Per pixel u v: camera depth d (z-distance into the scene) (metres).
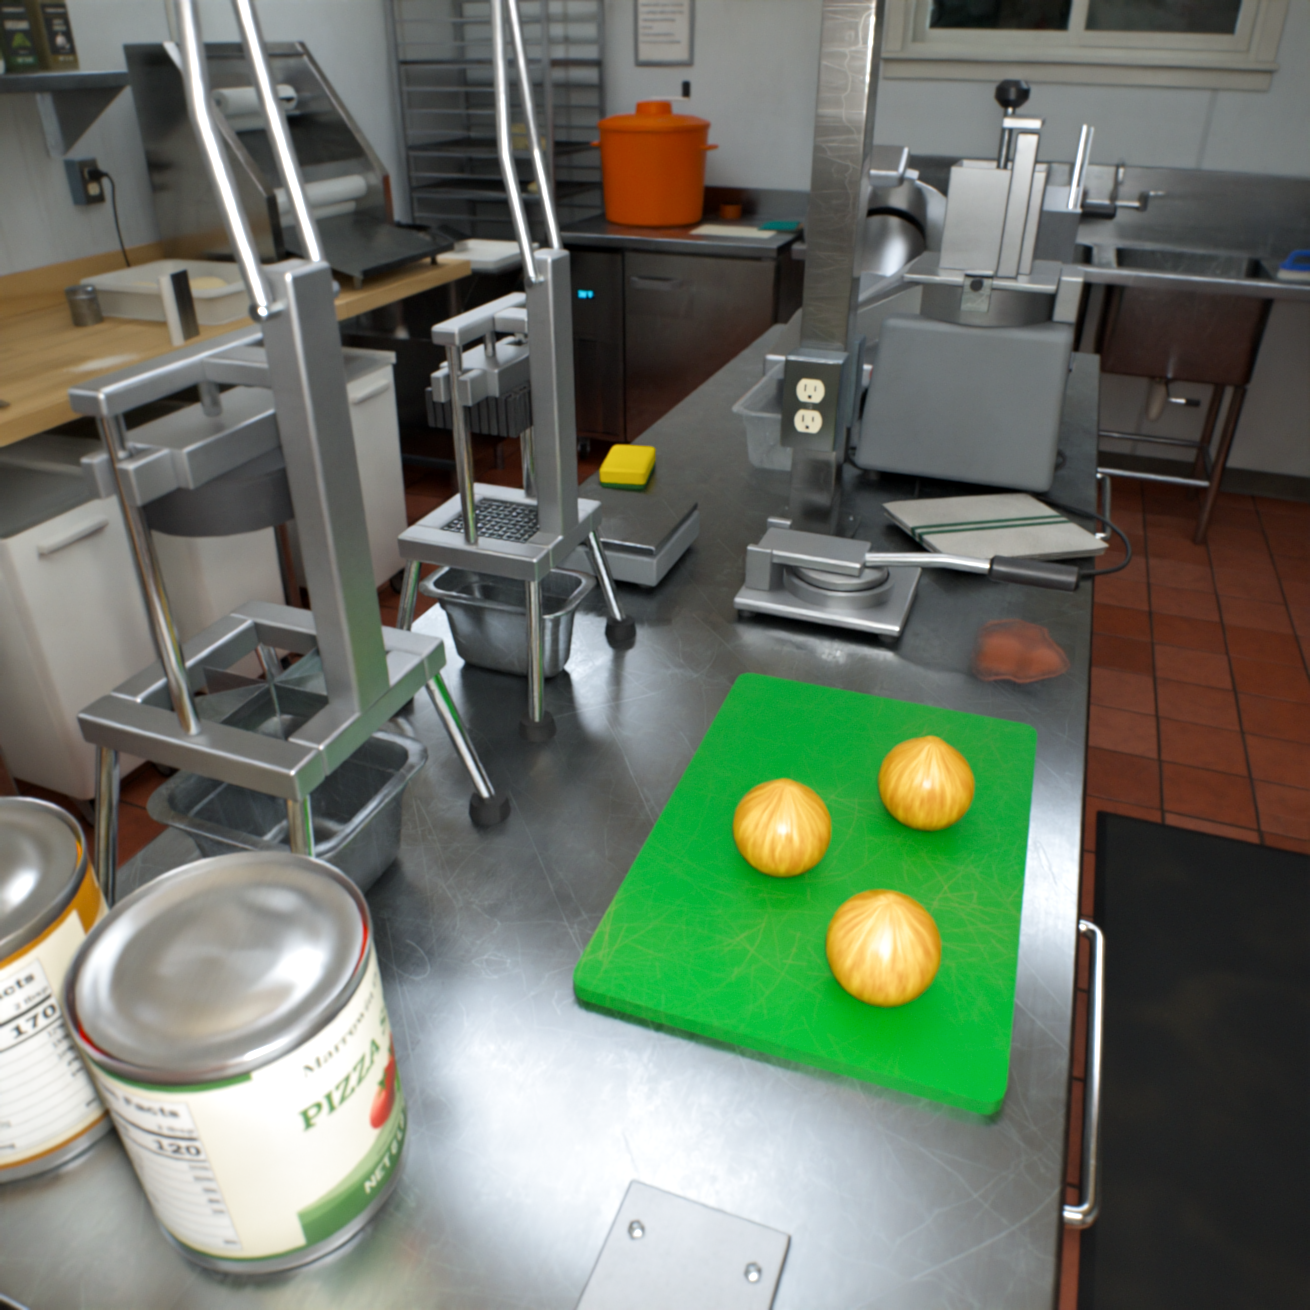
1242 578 3.402
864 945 0.696
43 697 2.070
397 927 0.807
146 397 0.591
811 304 1.290
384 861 0.843
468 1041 0.715
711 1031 0.716
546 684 1.113
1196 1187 1.565
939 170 3.831
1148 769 2.499
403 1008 0.739
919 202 1.928
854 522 1.477
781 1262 0.577
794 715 1.041
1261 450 3.959
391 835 0.842
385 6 3.764
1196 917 2.062
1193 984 1.913
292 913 0.578
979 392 1.511
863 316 1.560
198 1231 0.557
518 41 0.841
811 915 0.803
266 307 0.570
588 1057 0.704
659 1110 0.669
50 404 1.982
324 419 0.621
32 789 2.415
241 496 0.636
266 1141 0.523
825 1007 0.726
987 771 0.962
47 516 2.240
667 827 0.893
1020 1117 0.664
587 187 4.142
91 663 2.133
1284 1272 1.448
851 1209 0.611
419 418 3.813
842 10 1.124
